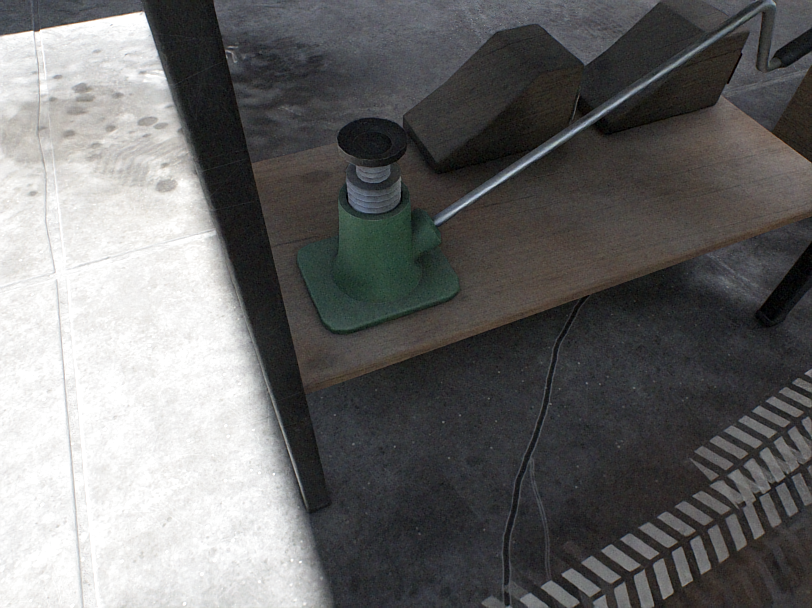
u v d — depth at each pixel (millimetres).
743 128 724
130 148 1009
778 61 571
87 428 684
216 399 709
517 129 658
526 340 768
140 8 1324
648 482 650
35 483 643
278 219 615
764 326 786
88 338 763
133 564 592
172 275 831
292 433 485
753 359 753
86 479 646
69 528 613
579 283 565
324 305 535
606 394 719
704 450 673
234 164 277
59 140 1020
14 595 573
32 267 838
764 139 710
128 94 1111
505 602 574
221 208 292
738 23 508
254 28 1273
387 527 617
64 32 1254
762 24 529
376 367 514
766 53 552
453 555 600
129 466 656
